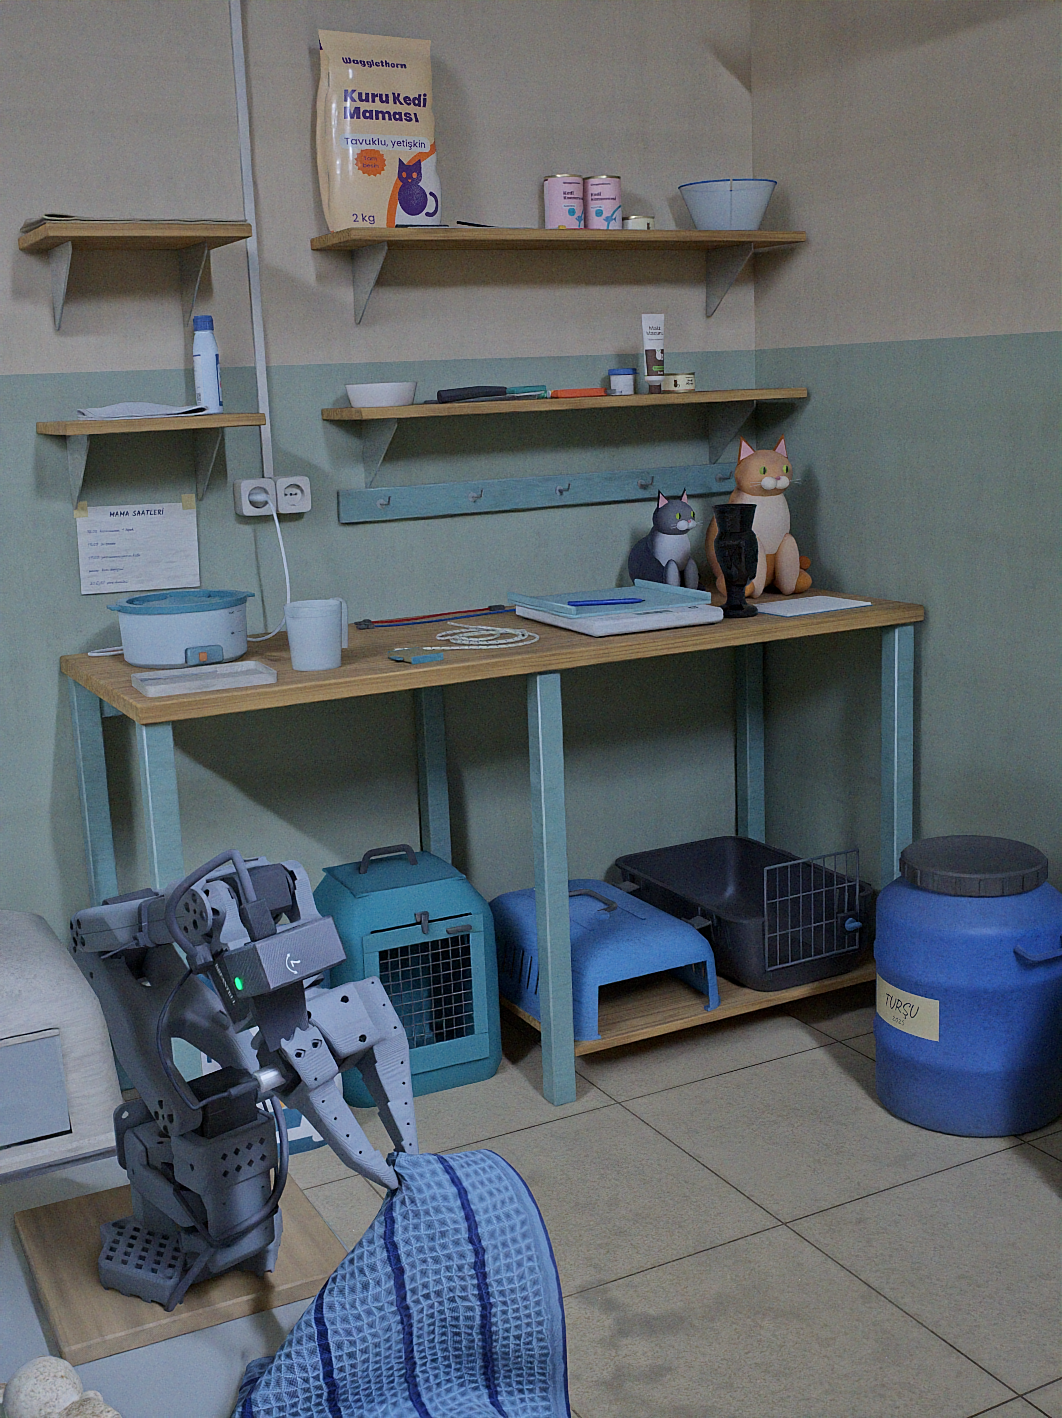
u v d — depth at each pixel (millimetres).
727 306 3300
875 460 3054
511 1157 2598
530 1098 2810
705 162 3221
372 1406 791
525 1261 791
